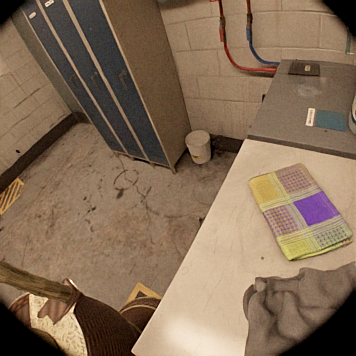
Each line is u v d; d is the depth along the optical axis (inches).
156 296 49.25
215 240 18.46
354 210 16.30
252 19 38.02
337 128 23.27
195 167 76.58
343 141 21.75
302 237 15.96
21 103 101.39
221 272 16.40
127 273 55.54
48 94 112.86
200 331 13.73
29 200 90.52
